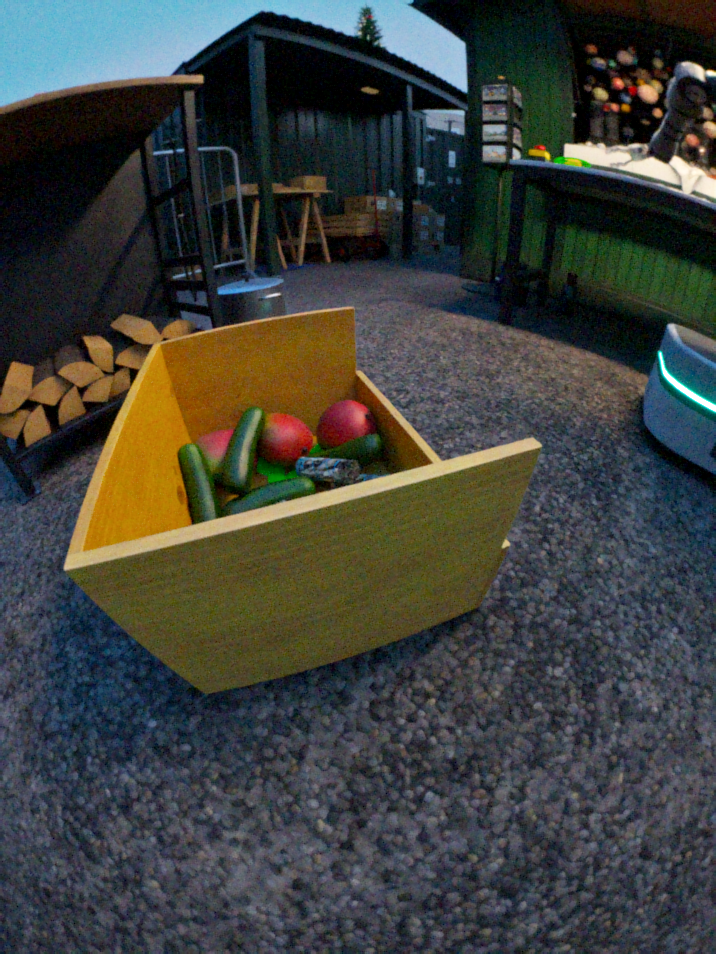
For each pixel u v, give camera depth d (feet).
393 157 12.386
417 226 11.888
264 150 5.736
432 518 0.796
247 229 10.115
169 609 0.696
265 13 2.999
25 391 1.733
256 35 3.510
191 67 5.001
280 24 3.588
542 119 4.064
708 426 1.622
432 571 0.965
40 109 0.765
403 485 0.690
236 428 1.672
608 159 3.368
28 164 1.332
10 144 0.930
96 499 0.683
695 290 3.986
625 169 3.274
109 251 2.373
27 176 1.396
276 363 1.854
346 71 6.937
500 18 2.660
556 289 6.181
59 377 1.958
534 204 5.450
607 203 3.654
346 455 1.715
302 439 1.813
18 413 1.762
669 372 1.844
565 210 5.063
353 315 1.822
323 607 0.890
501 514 0.904
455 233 17.488
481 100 3.751
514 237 3.615
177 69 5.189
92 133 1.479
